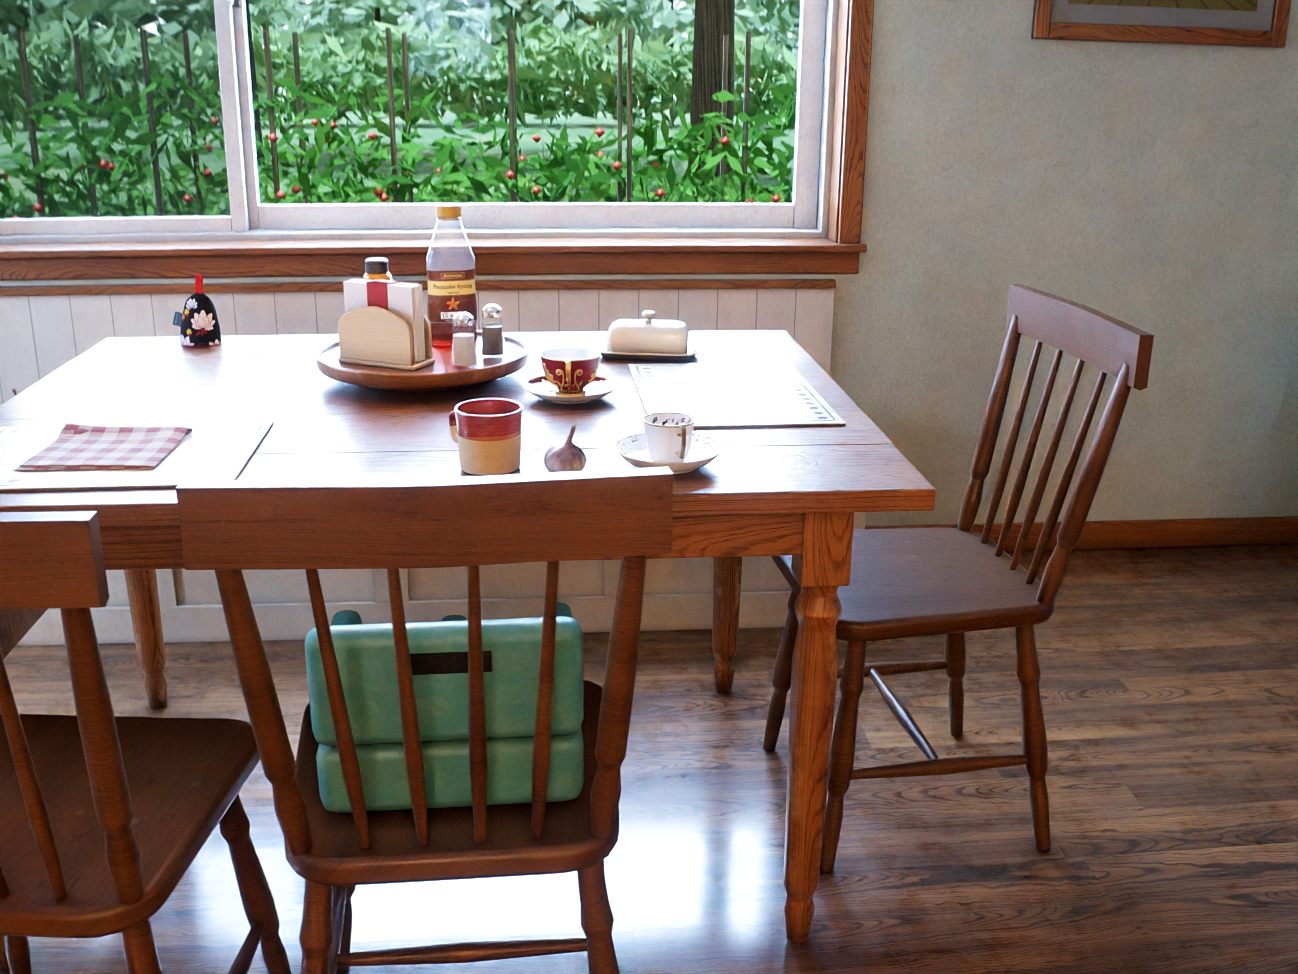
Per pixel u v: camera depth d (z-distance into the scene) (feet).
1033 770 6.717
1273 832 7.007
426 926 6.206
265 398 6.396
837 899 6.447
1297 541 11.424
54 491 4.965
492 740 4.509
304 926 4.487
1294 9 9.896
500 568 9.314
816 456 5.521
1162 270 10.512
